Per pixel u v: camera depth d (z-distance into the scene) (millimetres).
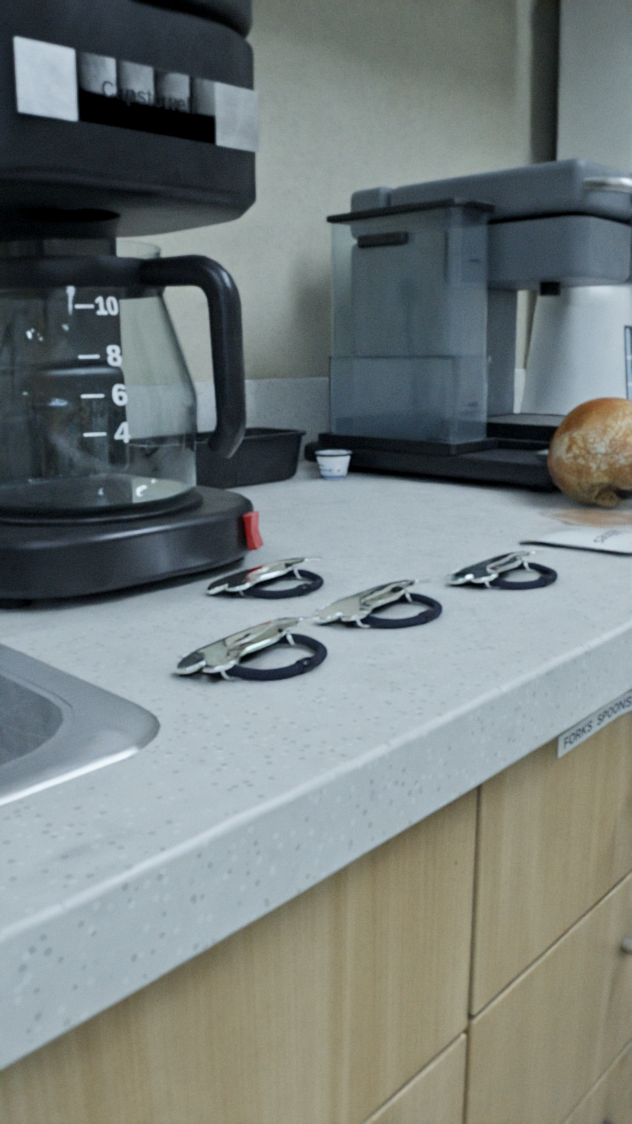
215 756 299
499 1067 467
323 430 1115
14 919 212
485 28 1272
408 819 322
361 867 348
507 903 442
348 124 1103
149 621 451
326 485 899
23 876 230
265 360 1064
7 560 458
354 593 474
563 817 473
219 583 499
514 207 877
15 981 211
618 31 1259
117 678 372
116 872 232
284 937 320
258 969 313
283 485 902
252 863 265
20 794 273
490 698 351
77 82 418
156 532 492
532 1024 488
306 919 328
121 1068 273
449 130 1247
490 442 923
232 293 478
